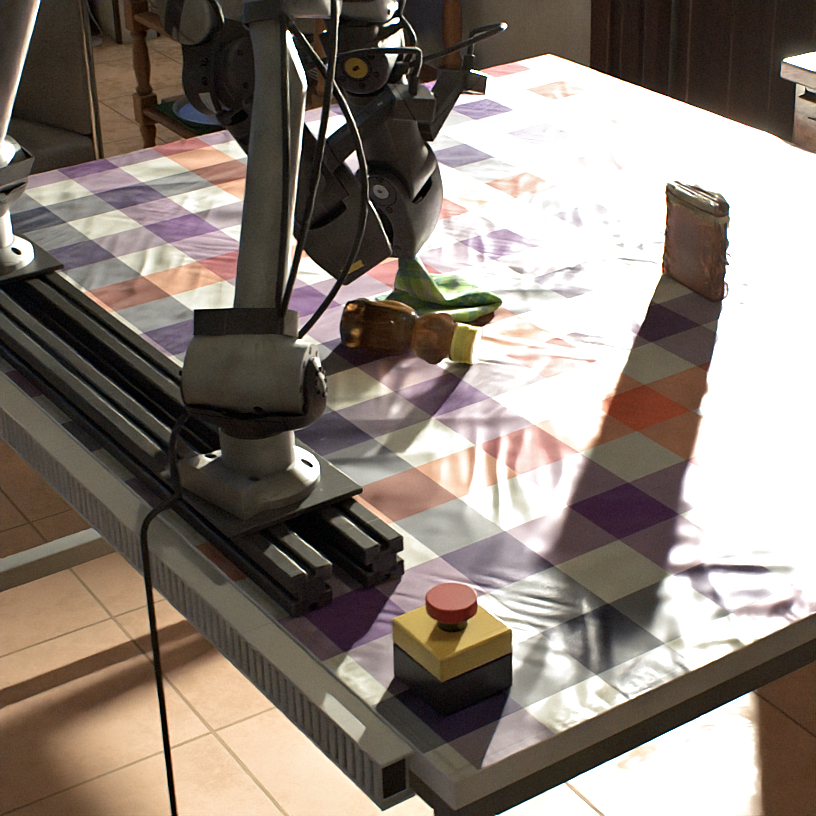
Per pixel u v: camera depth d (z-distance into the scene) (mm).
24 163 2019
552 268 2118
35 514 3171
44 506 3195
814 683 2678
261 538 1524
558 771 1380
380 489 1672
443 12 3944
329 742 1399
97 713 2658
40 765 2554
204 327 1546
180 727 2623
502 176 2395
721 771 2504
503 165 2432
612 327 1970
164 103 4710
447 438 1756
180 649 2797
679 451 1721
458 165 2436
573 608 1491
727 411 1790
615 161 2434
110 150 4862
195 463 1573
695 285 2042
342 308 2033
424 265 2136
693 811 2432
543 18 3775
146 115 4686
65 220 2295
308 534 1587
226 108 1712
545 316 2000
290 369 1513
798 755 2531
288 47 1548
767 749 2544
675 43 3834
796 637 1475
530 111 2630
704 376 1860
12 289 2069
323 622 1482
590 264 2126
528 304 2030
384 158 1876
